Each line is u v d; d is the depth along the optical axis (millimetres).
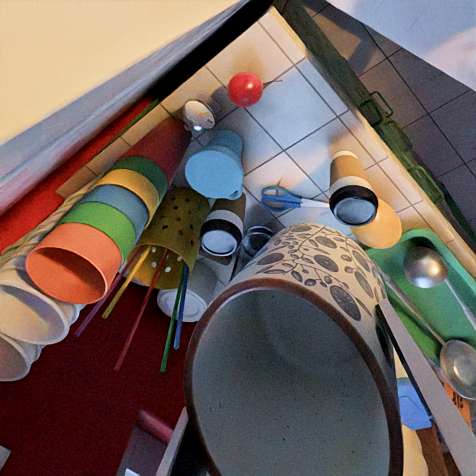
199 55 1329
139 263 401
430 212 502
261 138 483
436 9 409
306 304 183
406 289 572
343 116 452
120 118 815
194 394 124
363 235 448
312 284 121
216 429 125
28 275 300
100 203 302
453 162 1394
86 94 67
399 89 1289
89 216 285
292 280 120
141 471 488
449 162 1397
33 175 178
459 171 1409
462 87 1256
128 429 466
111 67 75
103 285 291
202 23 142
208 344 136
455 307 576
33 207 539
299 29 702
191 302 576
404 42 430
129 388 496
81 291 292
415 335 592
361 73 1280
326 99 445
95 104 98
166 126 453
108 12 88
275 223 549
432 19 414
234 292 125
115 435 451
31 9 66
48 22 68
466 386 579
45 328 336
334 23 1212
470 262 534
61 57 65
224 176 418
